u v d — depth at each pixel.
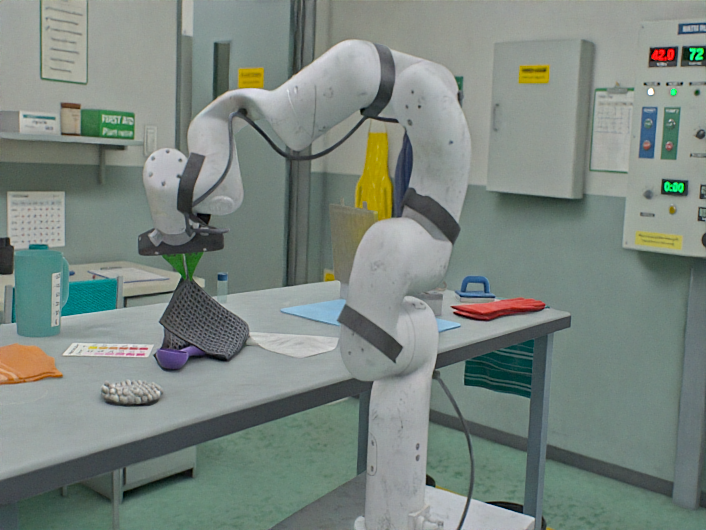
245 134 4.951
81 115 3.443
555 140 3.689
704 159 3.215
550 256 3.886
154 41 3.758
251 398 1.226
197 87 5.246
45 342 1.482
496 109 3.876
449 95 1.089
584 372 3.807
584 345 3.799
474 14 4.079
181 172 1.215
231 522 3.079
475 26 4.080
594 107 3.698
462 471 3.725
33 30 3.290
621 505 3.456
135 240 3.783
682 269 3.488
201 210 1.242
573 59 3.611
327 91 1.145
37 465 0.939
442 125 1.089
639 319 3.622
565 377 3.871
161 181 1.205
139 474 3.214
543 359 2.101
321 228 4.827
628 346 3.662
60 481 0.963
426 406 1.214
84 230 3.565
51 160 3.408
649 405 3.615
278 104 1.173
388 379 1.222
